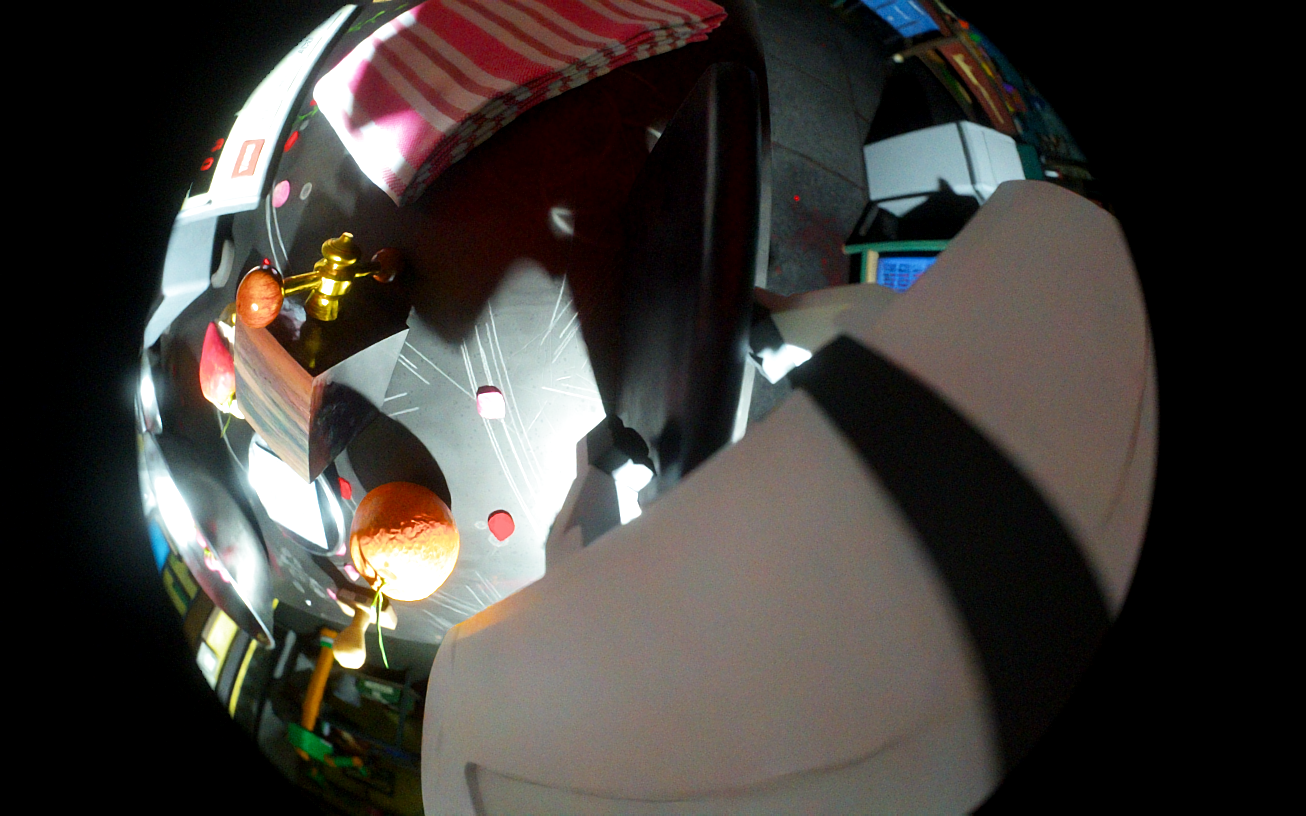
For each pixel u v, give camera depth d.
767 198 0.143
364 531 0.098
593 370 0.157
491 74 0.070
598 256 0.137
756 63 0.100
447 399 0.142
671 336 0.071
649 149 0.120
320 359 0.062
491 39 0.057
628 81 0.099
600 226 0.131
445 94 0.070
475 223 0.115
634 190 0.112
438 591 0.183
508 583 0.195
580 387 0.159
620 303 0.148
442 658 0.052
